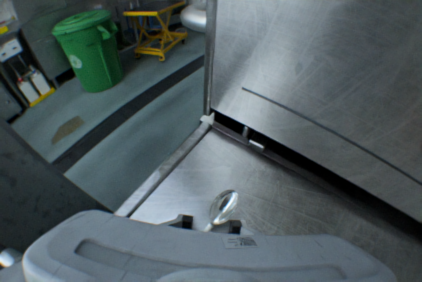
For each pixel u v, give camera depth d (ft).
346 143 0.479
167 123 4.580
